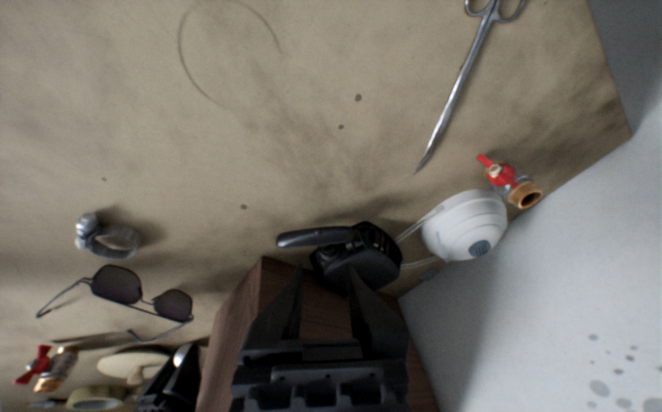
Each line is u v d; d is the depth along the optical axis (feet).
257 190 0.866
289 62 0.626
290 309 0.472
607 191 0.995
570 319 0.943
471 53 0.668
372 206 1.005
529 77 0.752
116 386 1.774
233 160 0.777
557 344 0.946
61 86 0.585
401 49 0.647
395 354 0.425
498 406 1.015
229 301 1.222
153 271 1.054
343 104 0.717
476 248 1.026
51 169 0.707
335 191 0.924
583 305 0.929
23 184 0.723
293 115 0.715
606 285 0.902
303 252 1.128
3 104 0.590
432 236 1.093
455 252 1.077
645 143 0.960
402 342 0.417
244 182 0.836
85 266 0.974
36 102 0.598
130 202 0.818
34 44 0.530
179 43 0.567
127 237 0.856
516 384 0.996
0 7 0.487
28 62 0.547
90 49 0.549
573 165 1.033
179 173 0.778
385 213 1.044
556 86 0.785
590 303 0.917
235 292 1.198
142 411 1.273
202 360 1.728
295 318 0.524
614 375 0.813
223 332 1.117
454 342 1.239
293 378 0.353
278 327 0.425
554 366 0.930
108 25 0.528
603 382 0.826
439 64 0.686
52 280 0.995
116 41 0.547
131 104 0.632
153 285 1.114
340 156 0.829
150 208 0.845
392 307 1.441
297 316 0.551
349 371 0.353
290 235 0.894
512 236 1.209
